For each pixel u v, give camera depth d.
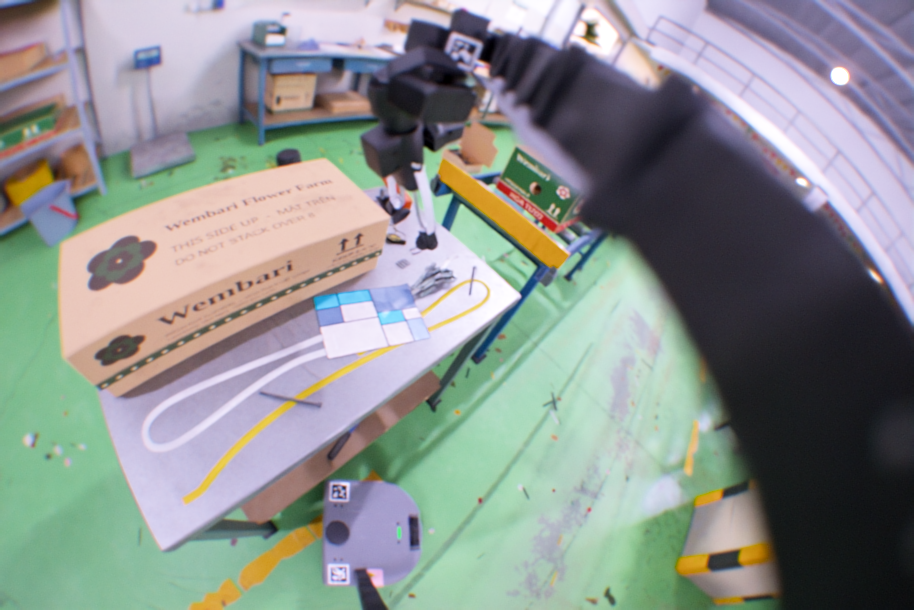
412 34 0.233
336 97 2.572
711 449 1.711
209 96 1.867
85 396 0.703
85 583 0.330
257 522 0.678
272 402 0.440
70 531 0.401
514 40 0.197
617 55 6.100
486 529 1.045
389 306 0.643
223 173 1.766
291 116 2.193
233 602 0.582
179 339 0.376
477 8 2.998
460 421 1.314
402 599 0.791
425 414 1.281
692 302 0.060
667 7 5.617
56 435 0.548
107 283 0.290
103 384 0.282
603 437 1.502
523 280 2.097
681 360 2.223
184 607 0.489
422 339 0.621
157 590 0.476
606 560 1.067
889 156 4.527
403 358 0.581
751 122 4.794
